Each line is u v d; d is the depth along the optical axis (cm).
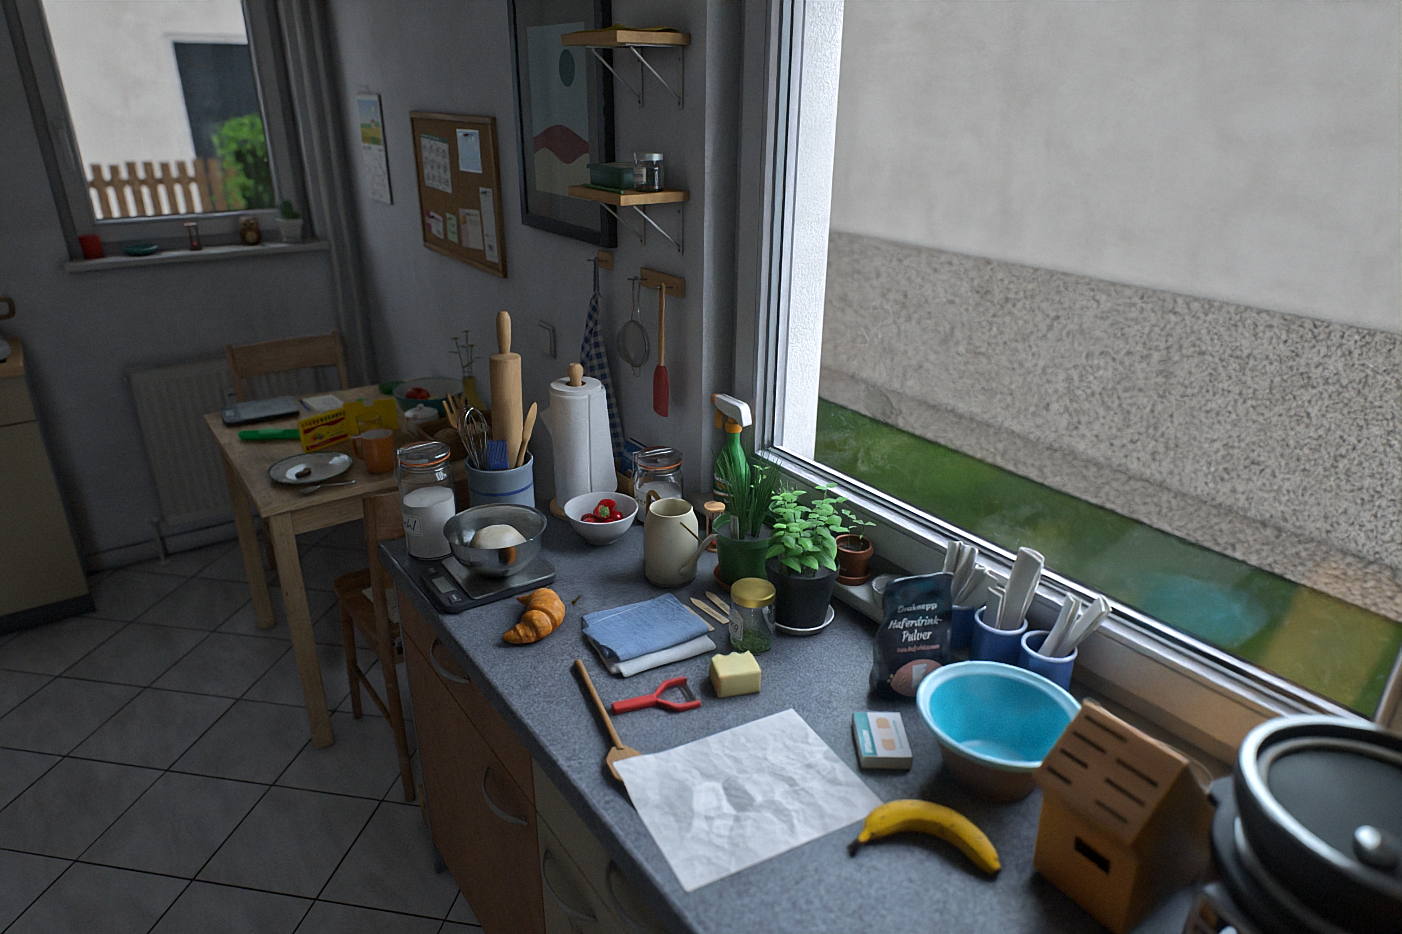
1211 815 95.8
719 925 95.5
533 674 135.7
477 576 158.1
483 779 147.8
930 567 143.6
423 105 261.5
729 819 109.1
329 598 317.9
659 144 169.6
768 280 162.8
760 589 139.0
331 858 211.7
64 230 302.8
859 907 97.7
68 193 298.5
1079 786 90.8
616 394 205.5
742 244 164.0
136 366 319.6
